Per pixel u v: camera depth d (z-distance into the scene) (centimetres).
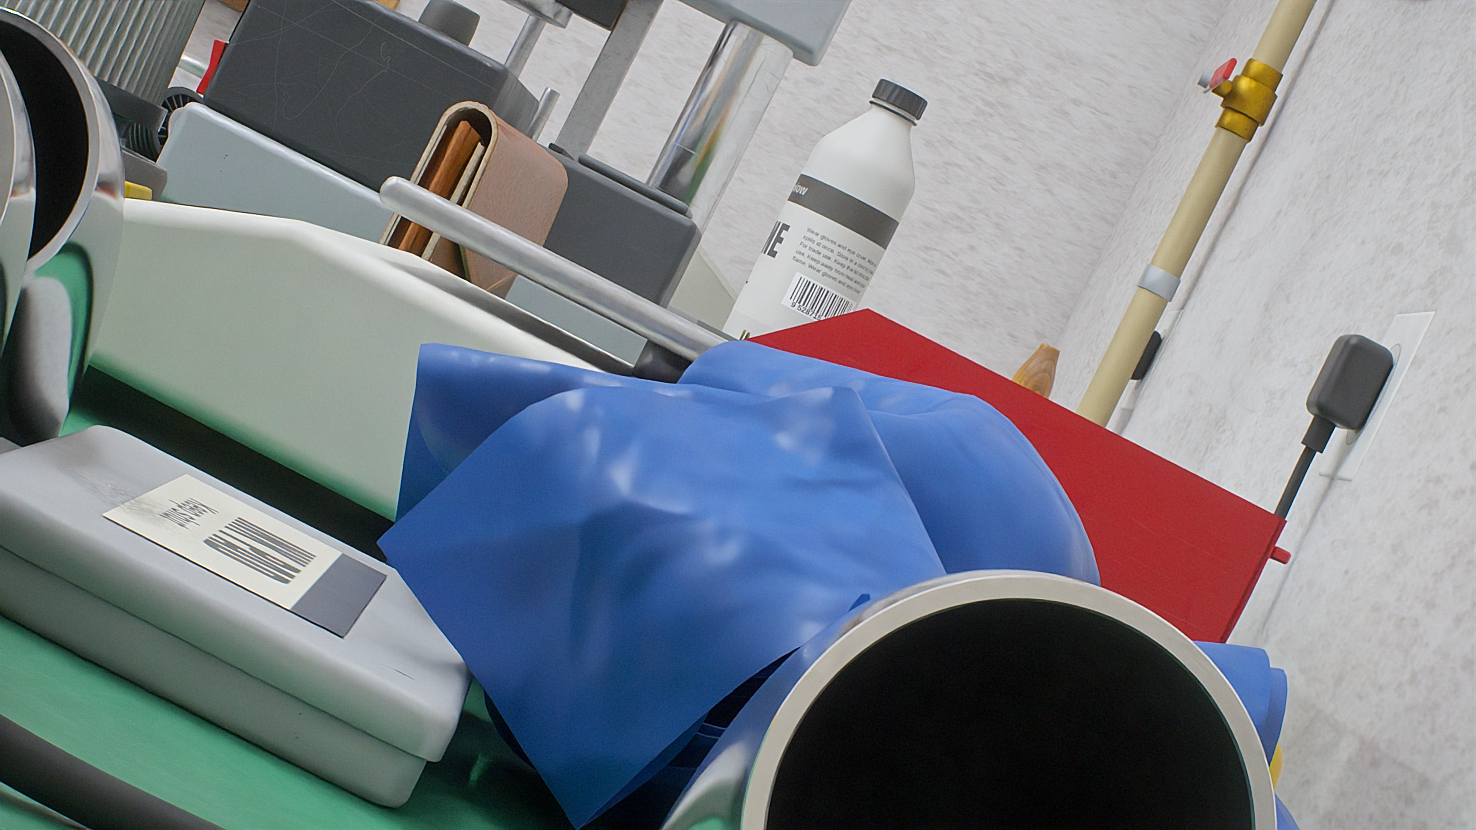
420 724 37.2
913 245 309.0
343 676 37.1
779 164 309.2
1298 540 130.3
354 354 59.1
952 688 26.8
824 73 309.0
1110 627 23.9
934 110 308.8
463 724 46.7
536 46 309.4
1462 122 139.8
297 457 59.2
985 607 24.8
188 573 37.6
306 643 37.2
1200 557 86.8
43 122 45.4
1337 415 127.3
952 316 309.0
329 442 59.1
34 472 39.2
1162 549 86.8
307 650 37.1
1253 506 86.8
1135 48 308.4
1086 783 26.5
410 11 309.6
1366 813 96.0
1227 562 86.8
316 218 139.7
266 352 59.1
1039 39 308.5
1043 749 26.8
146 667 37.1
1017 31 308.6
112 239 43.7
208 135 139.8
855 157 226.0
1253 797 22.8
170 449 61.5
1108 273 288.1
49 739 32.2
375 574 46.1
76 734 33.1
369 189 140.2
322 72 140.1
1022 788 27.3
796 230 226.8
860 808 28.3
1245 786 22.9
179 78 166.3
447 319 59.1
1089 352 267.9
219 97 140.2
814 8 160.6
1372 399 127.4
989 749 27.3
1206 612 86.8
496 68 140.0
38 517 36.9
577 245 148.0
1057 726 26.4
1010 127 308.7
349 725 37.3
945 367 86.9
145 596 36.9
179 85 165.3
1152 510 86.8
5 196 30.6
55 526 36.9
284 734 37.2
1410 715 96.7
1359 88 179.7
